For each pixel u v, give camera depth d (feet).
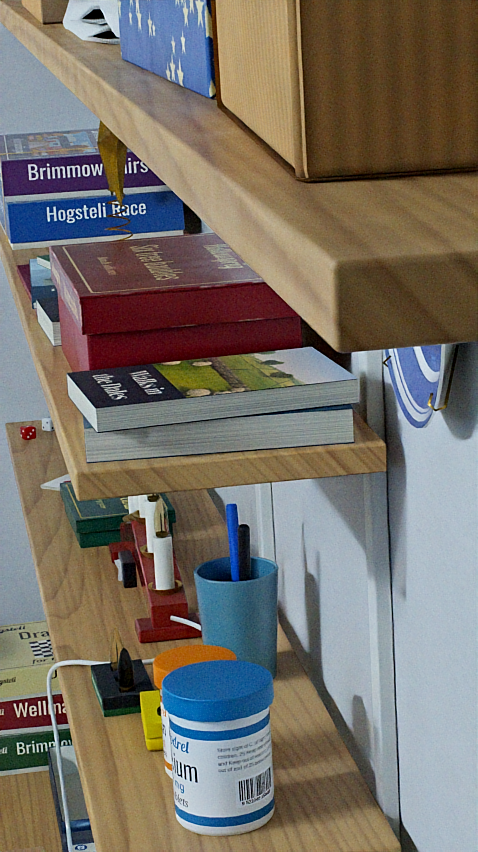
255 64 2.039
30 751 8.403
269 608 5.706
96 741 5.424
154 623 6.116
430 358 4.037
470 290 1.435
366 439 4.542
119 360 4.876
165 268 5.120
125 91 2.788
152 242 5.522
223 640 5.699
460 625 4.173
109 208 7.355
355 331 1.429
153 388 4.536
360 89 1.789
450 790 4.394
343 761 5.214
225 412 4.466
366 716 5.243
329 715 5.514
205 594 5.688
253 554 6.948
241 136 2.188
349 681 5.430
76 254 5.399
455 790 4.349
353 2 1.770
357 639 5.268
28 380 8.965
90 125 8.747
